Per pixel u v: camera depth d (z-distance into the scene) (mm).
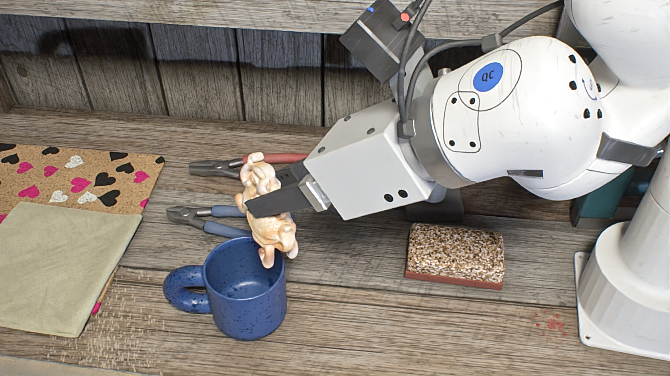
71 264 735
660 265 605
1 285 712
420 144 408
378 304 707
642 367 651
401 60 384
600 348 667
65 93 1193
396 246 769
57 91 1192
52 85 1183
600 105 381
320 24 774
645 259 613
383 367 650
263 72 1110
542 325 688
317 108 1152
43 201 815
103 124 939
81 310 681
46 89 1191
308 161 474
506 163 388
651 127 390
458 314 698
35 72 1166
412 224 755
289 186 516
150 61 1121
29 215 791
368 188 461
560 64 359
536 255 759
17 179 845
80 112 1206
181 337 674
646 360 657
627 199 829
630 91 403
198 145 905
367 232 785
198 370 646
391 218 803
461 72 399
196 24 793
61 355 658
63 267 731
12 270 728
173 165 874
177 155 889
